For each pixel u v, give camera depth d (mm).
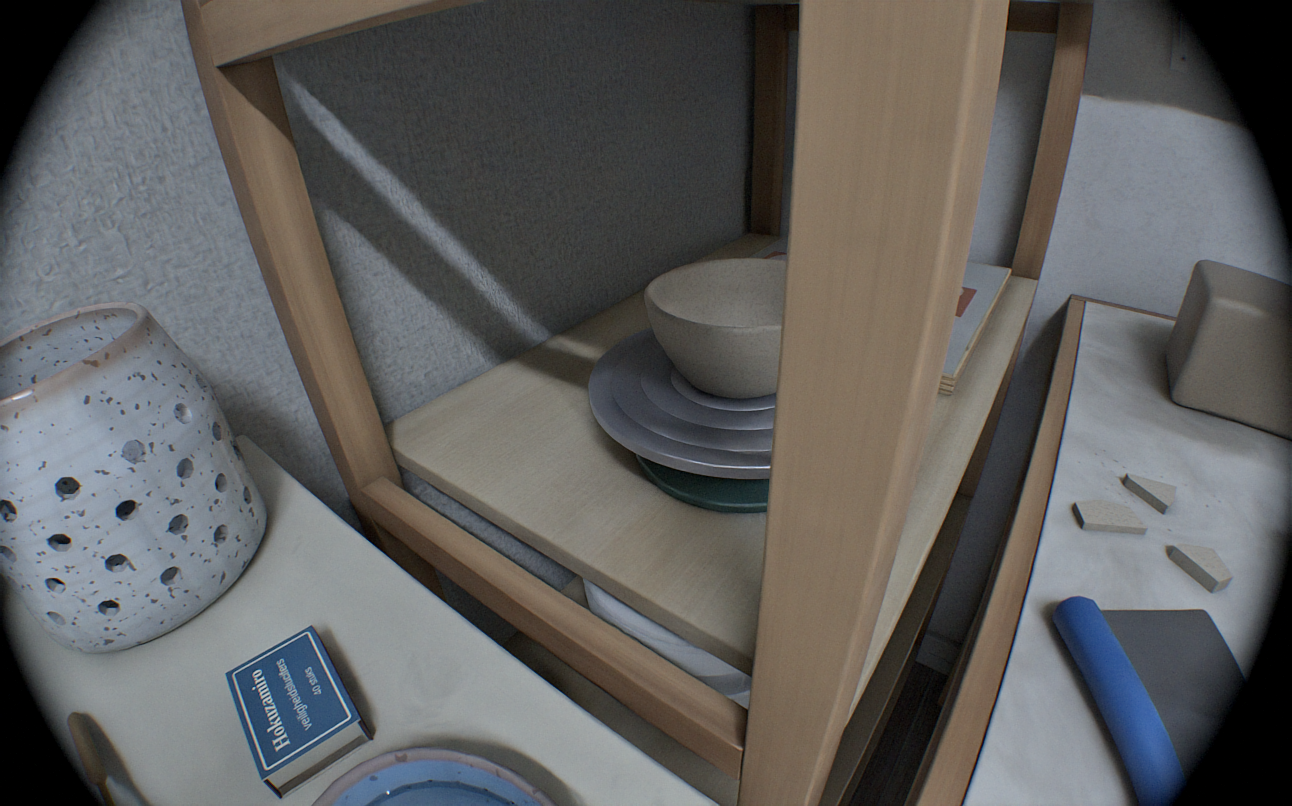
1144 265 613
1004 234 700
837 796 504
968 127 99
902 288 118
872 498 147
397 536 420
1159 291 614
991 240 713
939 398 450
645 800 175
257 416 398
